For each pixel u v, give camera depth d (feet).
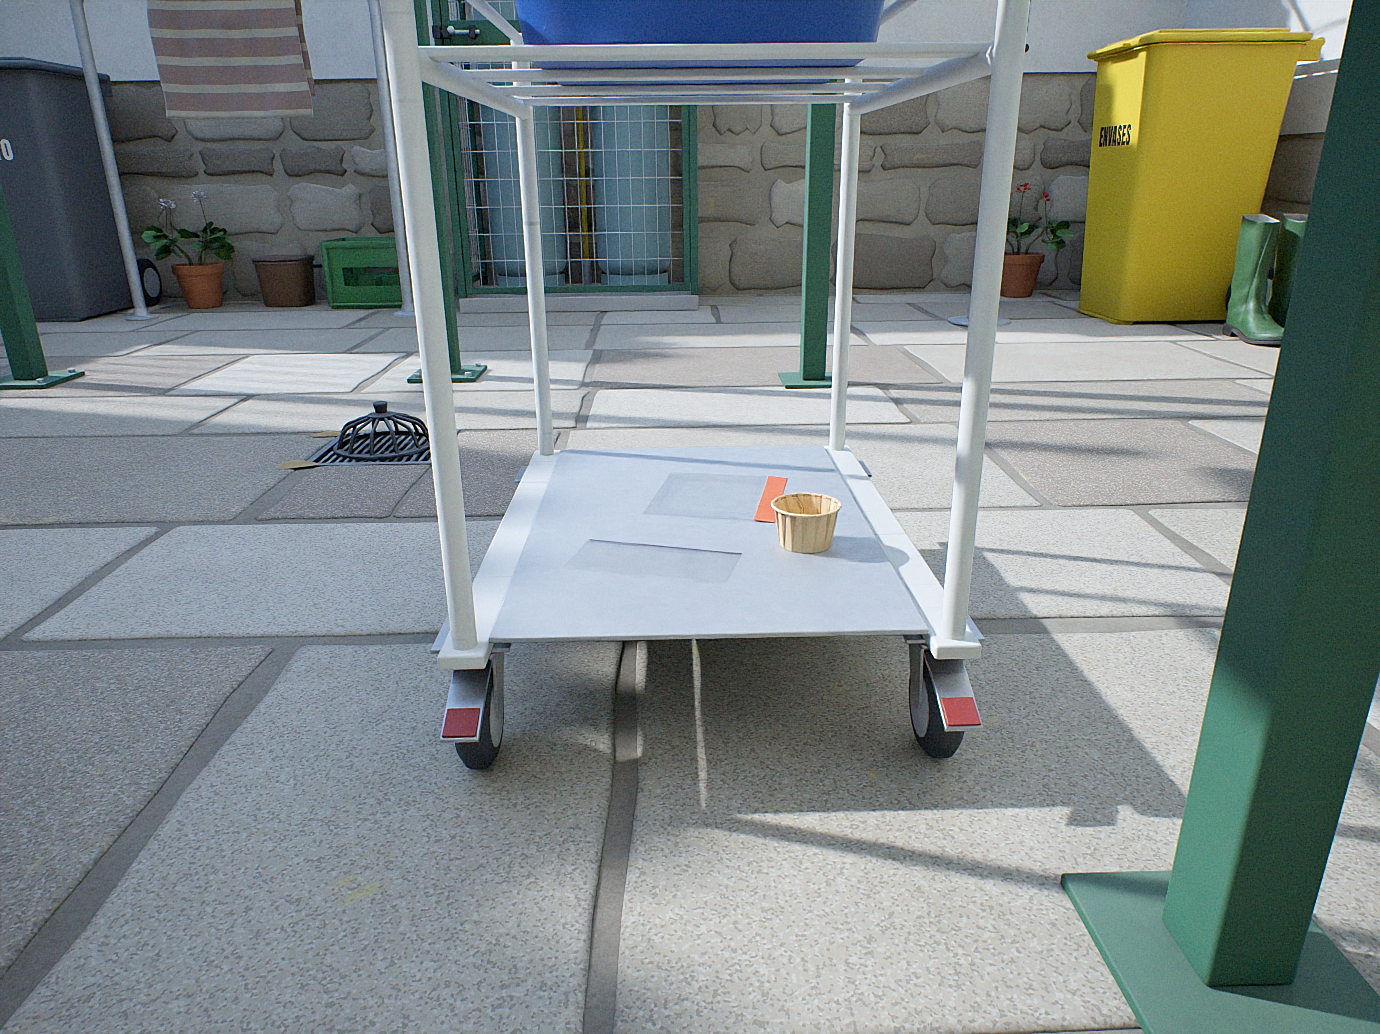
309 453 6.041
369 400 7.453
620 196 11.916
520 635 2.614
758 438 6.267
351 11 12.395
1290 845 1.855
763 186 13.327
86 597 3.986
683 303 12.139
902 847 2.457
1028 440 6.148
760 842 2.480
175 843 2.501
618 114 11.580
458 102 12.854
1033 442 6.102
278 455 6.002
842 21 2.311
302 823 2.573
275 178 13.134
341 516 4.917
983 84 12.911
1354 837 2.478
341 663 3.419
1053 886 2.318
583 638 2.611
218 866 2.416
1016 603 3.835
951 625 2.591
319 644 3.589
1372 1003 1.943
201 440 6.365
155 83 12.682
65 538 4.645
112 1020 1.976
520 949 2.145
